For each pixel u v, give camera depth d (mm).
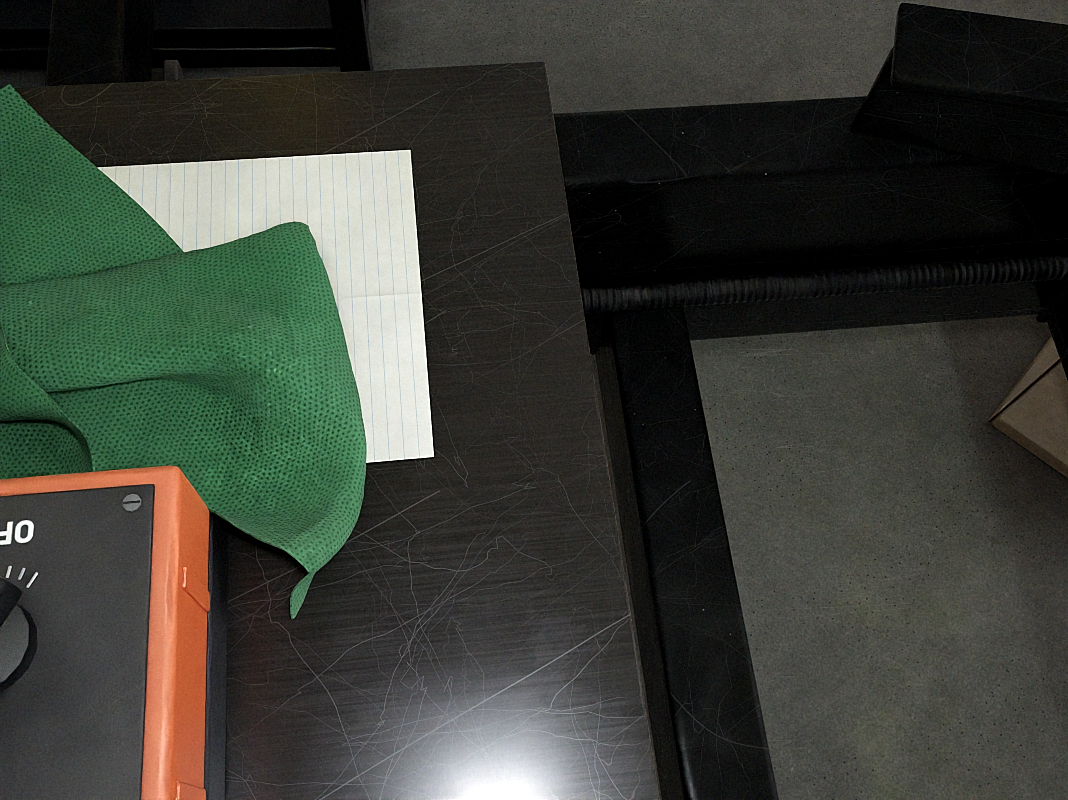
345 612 439
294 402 452
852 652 1019
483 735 421
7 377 430
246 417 464
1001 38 517
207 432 466
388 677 429
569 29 1326
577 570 451
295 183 524
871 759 979
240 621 435
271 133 537
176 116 538
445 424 476
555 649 437
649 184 563
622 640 440
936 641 1027
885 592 1045
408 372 484
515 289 507
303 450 457
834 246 644
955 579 1054
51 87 541
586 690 431
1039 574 1060
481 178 532
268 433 460
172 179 522
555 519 460
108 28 739
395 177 529
